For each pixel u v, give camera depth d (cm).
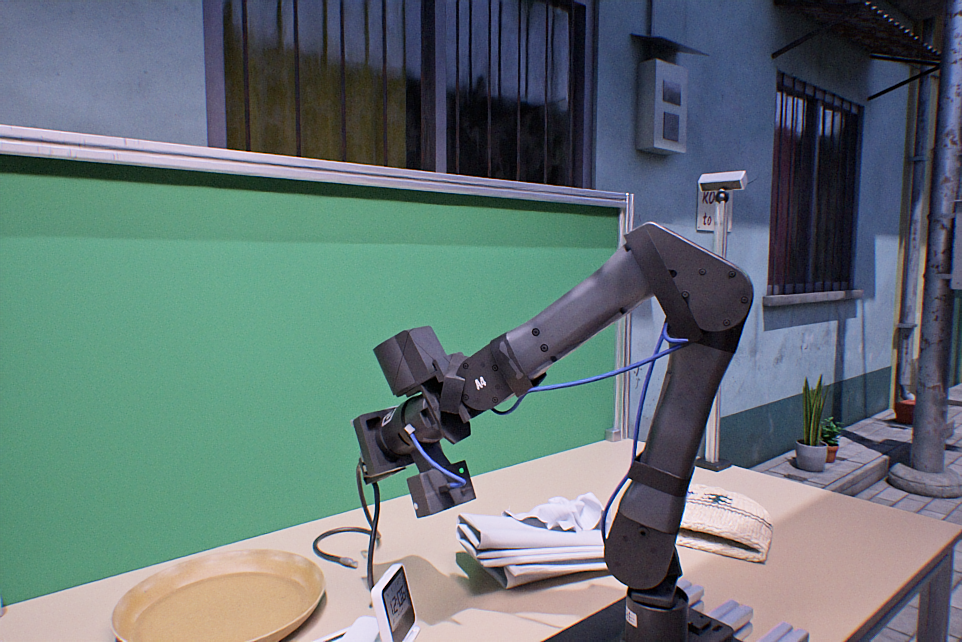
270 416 102.1
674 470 60.8
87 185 83.8
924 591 108.3
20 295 80.1
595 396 154.0
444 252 121.8
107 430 87.4
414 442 71.1
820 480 317.6
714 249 133.3
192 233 92.5
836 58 372.4
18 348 80.3
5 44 124.3
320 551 95.3
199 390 94.8
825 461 330.2
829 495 121.0
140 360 89.4
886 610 84.0
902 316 482.4
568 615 79.8
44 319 81.9
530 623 78.0
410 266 117.1
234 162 93.3
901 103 447.5
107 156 82.4
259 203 98.5
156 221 89.4
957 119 316.4
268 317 100.7
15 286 79.7
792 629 72.5
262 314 100.1
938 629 107.1
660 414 61.2
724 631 68.4
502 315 132.6
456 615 79.7
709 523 97.4
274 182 99.7
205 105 149.0
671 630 62.4
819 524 107.7
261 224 98.9
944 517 300.4
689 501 107.6
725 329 56.4
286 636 75.2
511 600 83.3
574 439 150.2
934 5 423.1
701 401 59.4
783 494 121.4
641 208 261.0
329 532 102.3
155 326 90.3
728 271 55.9
